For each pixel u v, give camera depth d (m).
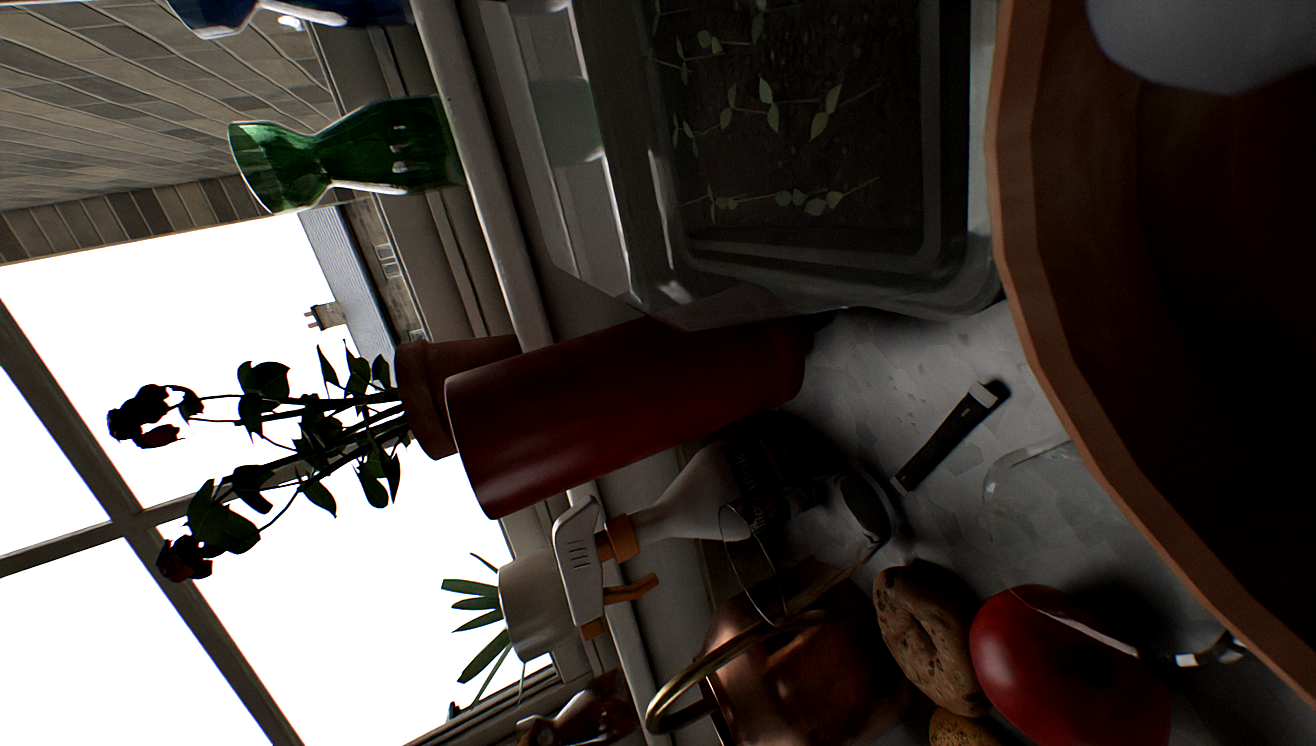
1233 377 0.067
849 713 0.342
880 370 0.288
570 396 0.220
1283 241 0.065
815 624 0.347
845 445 0.345
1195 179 0.065
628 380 0.229
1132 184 0.068
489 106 0.365
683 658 0.581
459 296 0.535
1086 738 0.170
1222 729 0.176
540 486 0.221
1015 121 0.059
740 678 0.355
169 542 0.361
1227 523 0.057
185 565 0.351
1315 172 0.066
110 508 0.469
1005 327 0.207
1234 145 0.063
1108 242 0.067
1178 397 0.064
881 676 0.353
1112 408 0.061
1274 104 0.063
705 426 0.254
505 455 0.208
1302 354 0.062
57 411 0.438
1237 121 0.062
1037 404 0.204
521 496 0.219
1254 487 0.060
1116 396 0.062
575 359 0.232
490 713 0.693
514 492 0.215
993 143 0.062
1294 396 0.063
